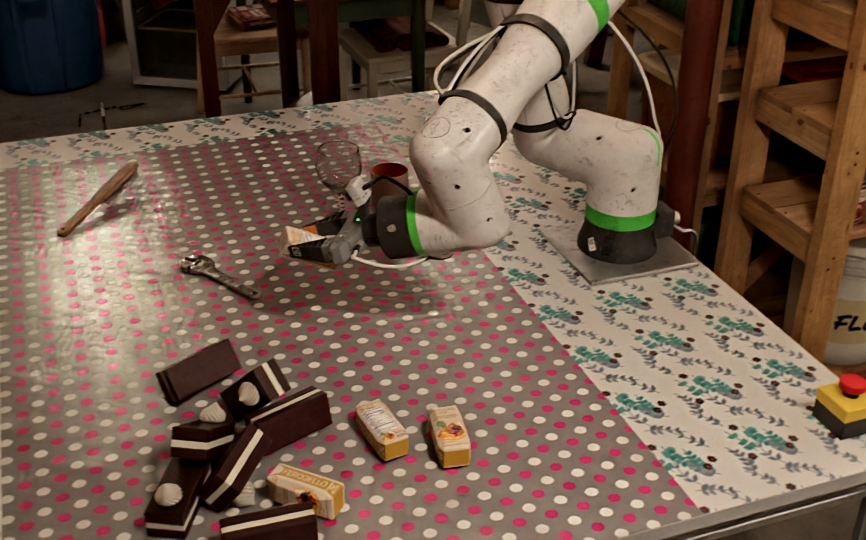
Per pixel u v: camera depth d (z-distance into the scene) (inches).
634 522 56.02
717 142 124.61
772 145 129.35
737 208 114.63
